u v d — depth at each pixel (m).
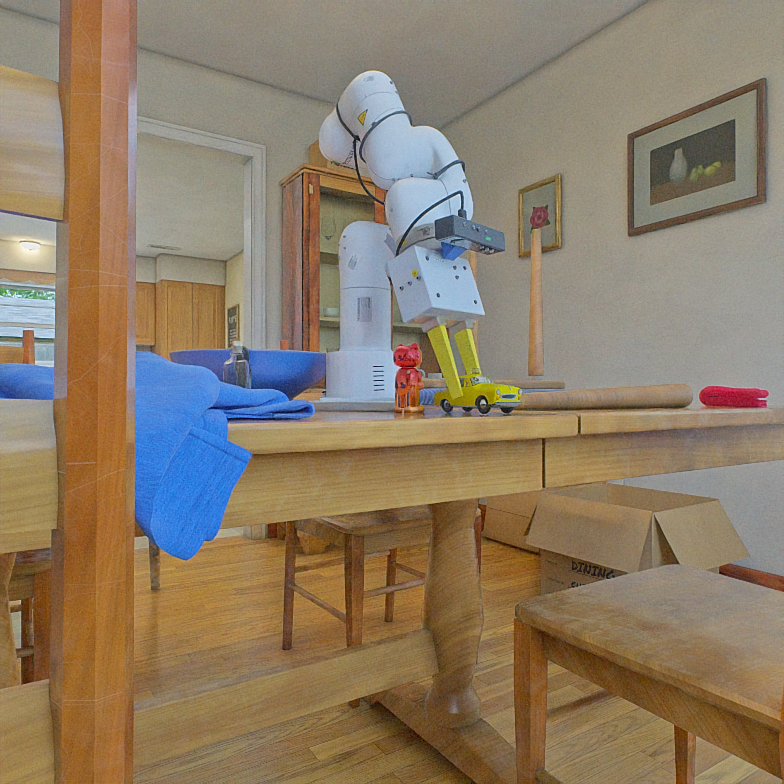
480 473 0.737
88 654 0.243
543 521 2.192
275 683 1.041
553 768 1.241
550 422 0.718
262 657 1.760
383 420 0.594
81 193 0.222
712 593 0.984
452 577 1.215
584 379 2.811
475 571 1.239
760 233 2.151
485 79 3.162
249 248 3.196
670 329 2.444
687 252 2.383
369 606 2.182
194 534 0.470
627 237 2.616
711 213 2.274
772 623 0.856
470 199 0.840
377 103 0.879
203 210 5.437
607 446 0.867
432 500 0.698
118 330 0.235
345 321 0.922
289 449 0.538
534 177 3.082
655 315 2.501
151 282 7.315
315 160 3.177
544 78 3.025
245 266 3.250
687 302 2.383
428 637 1.218
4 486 0.227
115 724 0.254
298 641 1.874
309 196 2.991
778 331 2.100
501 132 3.290
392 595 2.027
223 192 4.949
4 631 0.817
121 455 0.242
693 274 2.362
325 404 0.864
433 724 1.260
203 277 7.361
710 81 2.306
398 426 0.601
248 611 2.130
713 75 2.296
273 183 3.244
